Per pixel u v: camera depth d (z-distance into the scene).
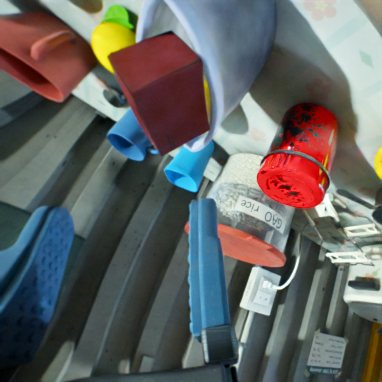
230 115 0.365
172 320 0.522
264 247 0.377
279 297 0.749
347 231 0.638
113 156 0.459
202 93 0.156
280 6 0.197
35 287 0.059
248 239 0.359
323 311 0.874
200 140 0.242
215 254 0.083
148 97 0.124
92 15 0.227
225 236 0.395
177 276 0.530
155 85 0.120
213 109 0.180
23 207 0.329
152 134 0.153
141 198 0.504
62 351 0.349
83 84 0.348
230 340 0.066
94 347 0.376
